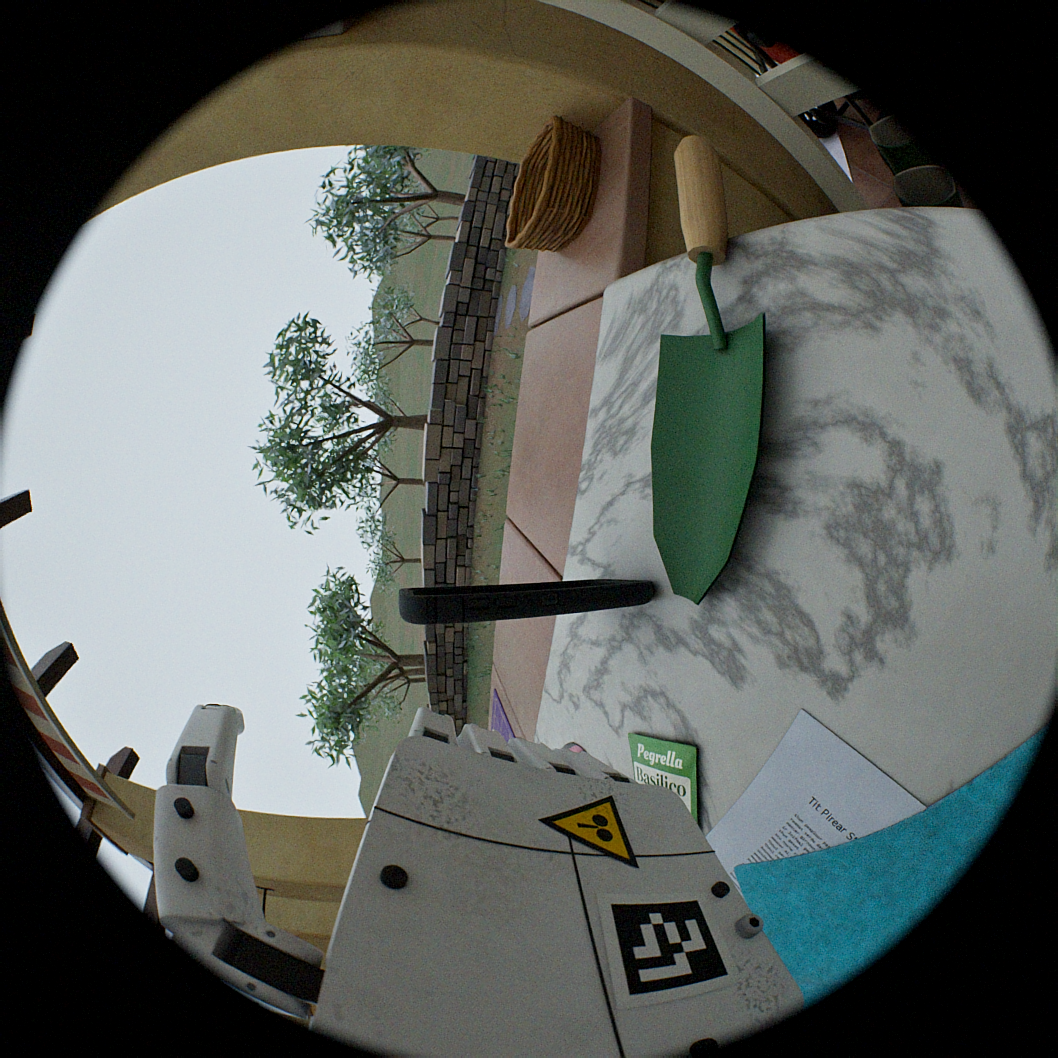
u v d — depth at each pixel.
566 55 0.144
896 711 0.075
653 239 0.299
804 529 0.128
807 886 0.076
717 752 0.162
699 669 0.185
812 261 0.098
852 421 0.101
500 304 3.540
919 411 0.072
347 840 0.675
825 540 0.118
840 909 0.051
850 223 0.071
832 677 0.108
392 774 0.056
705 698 0.178
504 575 0.625
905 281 0.060
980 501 0.051
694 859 0.052
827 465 0.115
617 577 0.269
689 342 0.176
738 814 0.136
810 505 0.125
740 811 0.135
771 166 0.276
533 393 0.491
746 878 0.111
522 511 0.534
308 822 0.682
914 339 0.066
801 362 0.120
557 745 0.367
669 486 0.193
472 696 5.016
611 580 0.265
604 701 0.280
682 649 0.200
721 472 0.167
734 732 0.154
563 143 0.247
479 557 4.260
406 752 0.064
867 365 0.089
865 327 0.085
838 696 0.103
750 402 0.143
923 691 0.066
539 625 0.472
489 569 3.801
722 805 0.149
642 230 0.270
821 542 0.120
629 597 0.211
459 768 0.066
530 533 0.503
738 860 0.124
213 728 0.057
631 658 0.249
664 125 0.234
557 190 0.279
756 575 0.153
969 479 0.055
